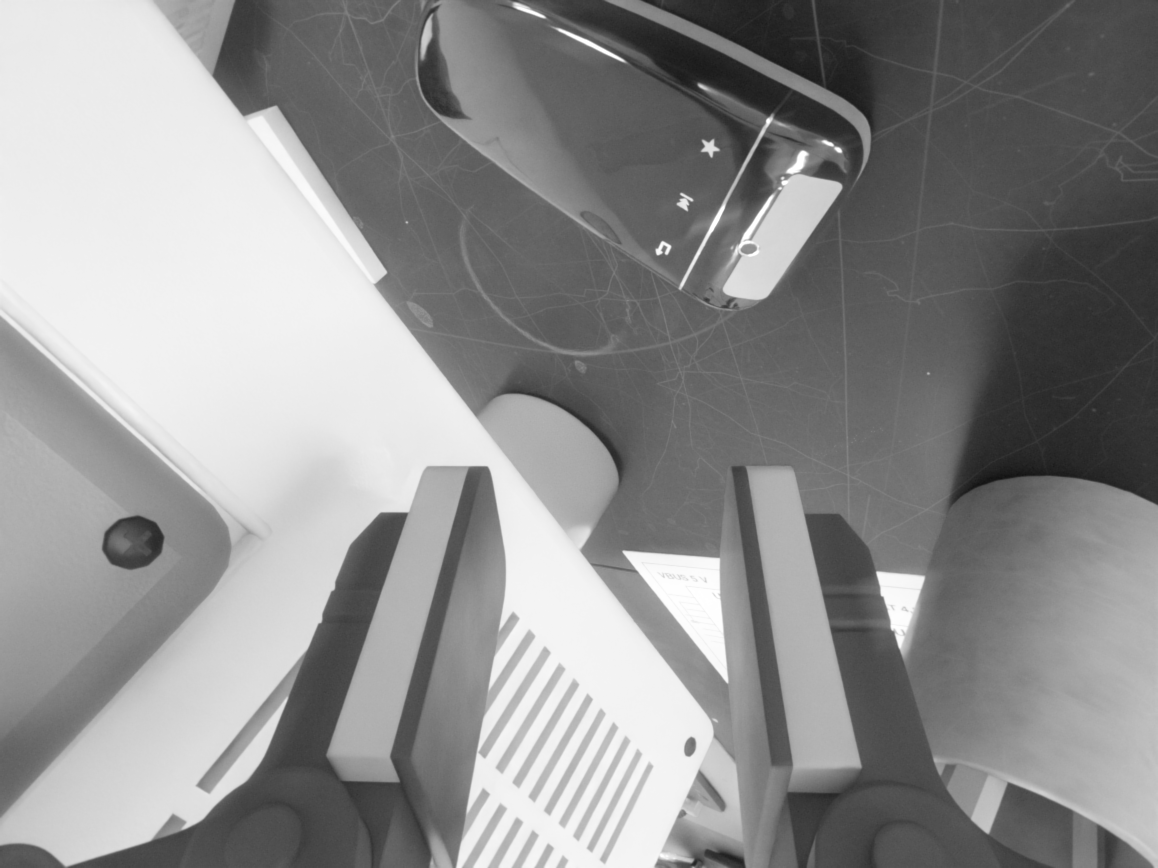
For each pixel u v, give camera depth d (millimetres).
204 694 108
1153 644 196
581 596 163
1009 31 156
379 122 268
